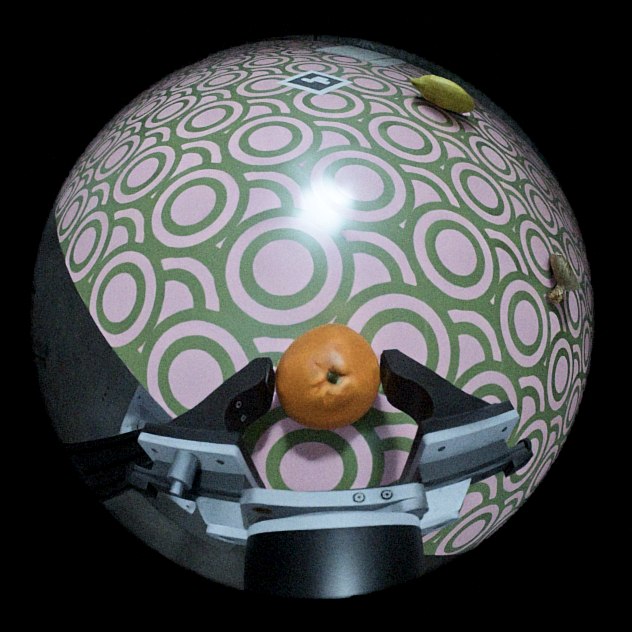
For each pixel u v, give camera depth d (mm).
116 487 191
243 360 173
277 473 158
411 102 243
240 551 748
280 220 194
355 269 188
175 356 172
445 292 187
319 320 180
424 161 215
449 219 201
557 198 239
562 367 178
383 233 195
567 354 181
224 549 372
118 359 451
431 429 77
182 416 103
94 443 207
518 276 194
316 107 227
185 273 184
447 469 73
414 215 200
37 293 933
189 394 167
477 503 151
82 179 211
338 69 259
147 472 81
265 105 227
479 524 143
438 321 183
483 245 198
